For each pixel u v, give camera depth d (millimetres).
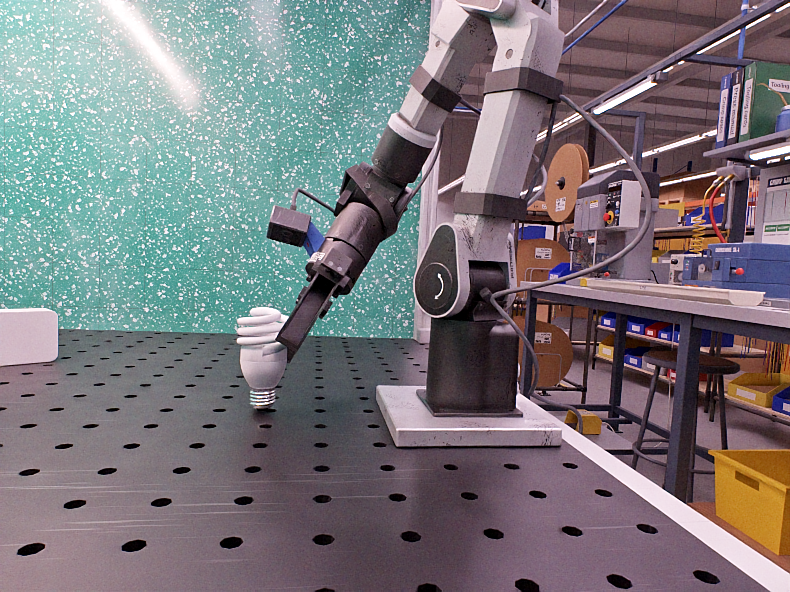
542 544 303
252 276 1036
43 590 241
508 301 530
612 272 2621
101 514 312
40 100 953
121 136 979
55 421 471
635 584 269
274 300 1047
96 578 251
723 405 2140
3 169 953
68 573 254
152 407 527
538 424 478
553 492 375
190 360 763
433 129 567
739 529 1670
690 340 1762
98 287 994
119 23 963
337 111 1036
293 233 562
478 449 455
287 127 1024
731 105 2050
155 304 1012
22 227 966
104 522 303
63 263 981
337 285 510
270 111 1017
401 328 1091
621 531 323
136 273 1003
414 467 407
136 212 994
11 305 973
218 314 1032
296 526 309
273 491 354
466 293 479
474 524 323
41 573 253
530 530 319
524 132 471
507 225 504
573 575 274
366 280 1072
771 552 1544
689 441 1792
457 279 474
